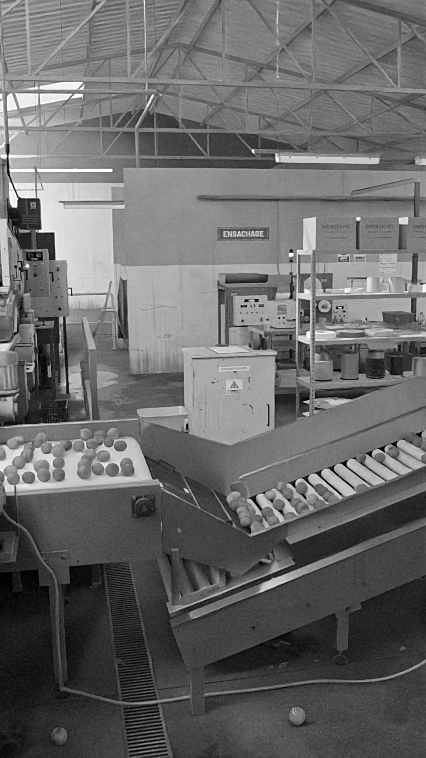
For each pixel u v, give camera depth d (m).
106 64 15.793
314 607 2.720
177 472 3.564
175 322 10.416
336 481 3.551
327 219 6.437
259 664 3.037
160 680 2.931
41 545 2.686
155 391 9.110
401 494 2.980
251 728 2.619
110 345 13.723
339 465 3.725
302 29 12.770
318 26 12.827
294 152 8.053
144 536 2.763
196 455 3.609
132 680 2.944
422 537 2.763
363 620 3.387
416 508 2.956
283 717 2.680
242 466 3.669
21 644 3.215
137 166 10.133
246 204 10.325
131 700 2.799
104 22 12.776
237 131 15.337
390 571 2.760
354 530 2.915
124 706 2.772
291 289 9.932
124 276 13.014
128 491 2.719
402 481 2.994
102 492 2.699
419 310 11.164
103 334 15.606
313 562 2.904
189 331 10.481
